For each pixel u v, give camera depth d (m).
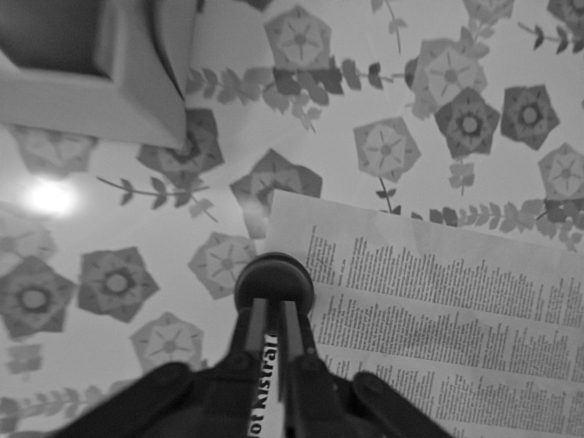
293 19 0.151
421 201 0.161
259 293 0.126
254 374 0.063
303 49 0.152
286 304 0.105
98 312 0.143
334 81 0.154
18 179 0.137
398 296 0.160
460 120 0.163
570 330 0.173
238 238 0.150
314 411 0.055
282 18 0.150
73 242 0.141
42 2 0.080
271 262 0.126
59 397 0.141
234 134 0.149
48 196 0.139
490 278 0.167
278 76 0.151
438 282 0.163
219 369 0.063
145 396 0.053
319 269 0.155
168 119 0.117
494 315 0.167
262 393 0.152
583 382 0.175
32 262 0.139
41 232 0.139
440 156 0.162
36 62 0.085
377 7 0.156
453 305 0.164
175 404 0.055
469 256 0.165
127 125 0.111
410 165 0.160
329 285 0.156
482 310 0.166
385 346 0.160
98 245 0.142
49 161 0.139
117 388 0.144
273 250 0.152
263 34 0.149
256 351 0.074
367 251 0.158
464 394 0.166
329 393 0.060
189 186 0.146
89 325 0.142
